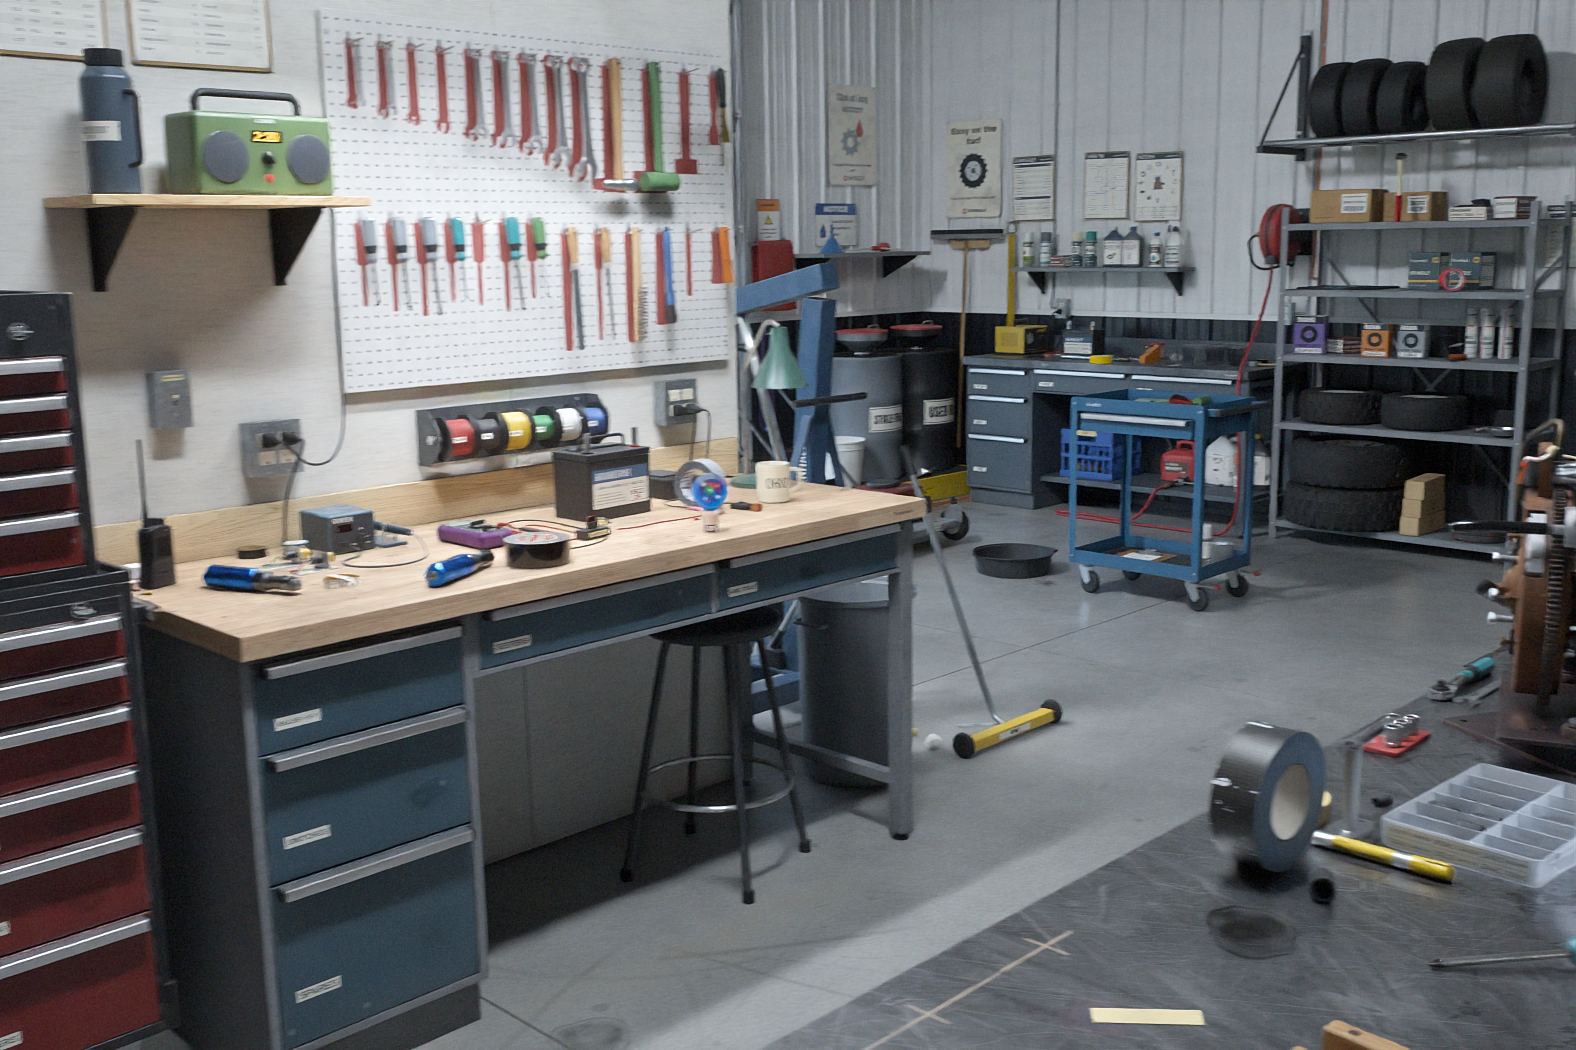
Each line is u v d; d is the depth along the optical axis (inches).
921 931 135.87
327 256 131.63
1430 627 237.12
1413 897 58.64
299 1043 108.85
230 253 125.46
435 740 114.10
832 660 168.96
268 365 128.94
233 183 116.93
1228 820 59.77
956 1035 49.02
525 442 143.68
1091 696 204.35
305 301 130.66
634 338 154.67
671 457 161.41
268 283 128.10
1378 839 64.28
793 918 138.88
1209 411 242.05
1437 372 298.34
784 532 136.36
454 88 137.69
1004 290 367.79
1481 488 295.55
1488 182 286.68
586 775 159.17
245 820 105.13
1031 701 202.56
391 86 131.61
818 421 187.73
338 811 108.92
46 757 100.68
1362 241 304.99
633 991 125.80
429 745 113.77
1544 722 74.22
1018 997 51.41
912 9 370.95
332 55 128.98
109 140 111.41
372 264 133.90
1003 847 154.28
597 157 149.96
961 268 375.89
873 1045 48.49
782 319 350.56
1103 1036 48.82
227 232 125.08
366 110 131.79
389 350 136.08
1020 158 358.14
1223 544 258.10
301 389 131.34
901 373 360.47
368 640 109.12
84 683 101.89
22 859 100.36
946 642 232.76
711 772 172.24
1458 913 57.21
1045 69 351.09
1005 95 359.76
